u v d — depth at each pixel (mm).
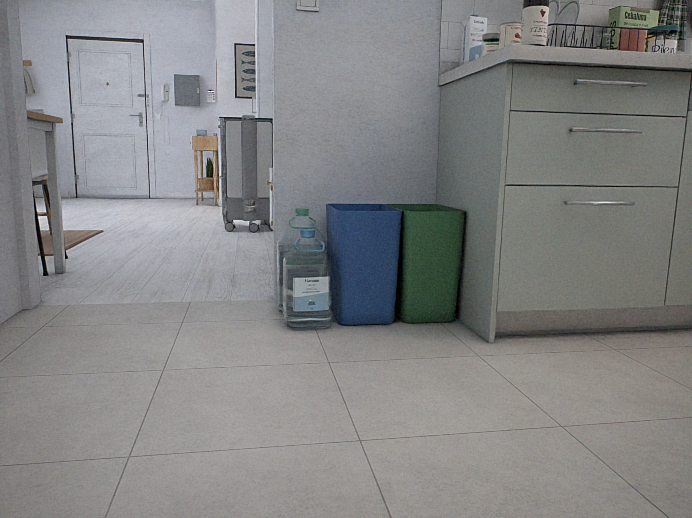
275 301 2224
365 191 2210
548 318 1875
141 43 7310
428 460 1069
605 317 1913
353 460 1064
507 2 2171
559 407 1313
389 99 2164
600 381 1475
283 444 1119
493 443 1138
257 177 4241
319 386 1409
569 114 1689
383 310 1939
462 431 1187
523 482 1001
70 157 7386
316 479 998
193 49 7430
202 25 7398
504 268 1739
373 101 2155
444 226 1915
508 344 1763
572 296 1798
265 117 4701
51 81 7202
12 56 1931
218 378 1448
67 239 3744
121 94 7374
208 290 2409
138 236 4004
